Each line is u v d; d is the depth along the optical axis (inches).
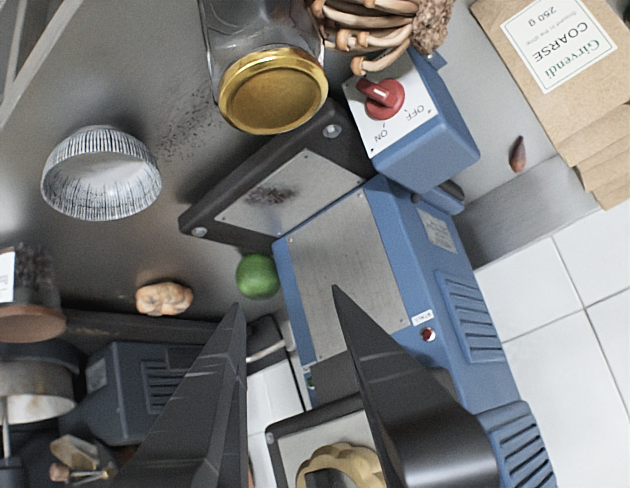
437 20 11.44
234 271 28.83
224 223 20.83
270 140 18.70
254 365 37.78
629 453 21.42
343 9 12.26
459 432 3.80
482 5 14.41
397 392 4.54
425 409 4.31
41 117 14.23
